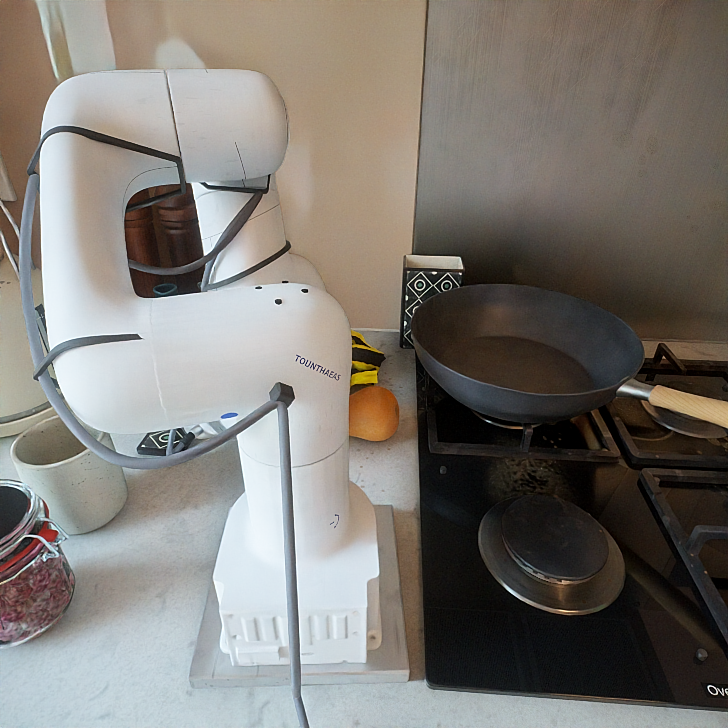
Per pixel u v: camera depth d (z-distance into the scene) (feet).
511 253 2.633
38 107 2.400
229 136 1.237
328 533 1.269
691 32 2.087
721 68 2.146
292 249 2.690
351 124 2.348
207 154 1.248
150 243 2.551
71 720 1.252
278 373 0.974
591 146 2.339
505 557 1.608
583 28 2.104
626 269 2.637
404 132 2.351
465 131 2.341
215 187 1.478
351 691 1.312
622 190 2.432
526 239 2.588
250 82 1.243
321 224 2.608
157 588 1.551
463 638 1.403
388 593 1.484
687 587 1.538
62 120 1.086
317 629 1.224
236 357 0.941
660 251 2.575
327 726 1.245
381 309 2.843
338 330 1.031
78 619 1.467
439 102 2.284
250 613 1.186
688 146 2.312
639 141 2.314
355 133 2.367
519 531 1.610
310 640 1.250
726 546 1.664
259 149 1.280
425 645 1.387
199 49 2.228
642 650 1.379
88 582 1.566
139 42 2.229
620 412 2.254
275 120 1.265
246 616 1.191
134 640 1.418
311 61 2.224
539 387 2.142
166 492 1.876
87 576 1.584
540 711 1.276
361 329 2.910
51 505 1.581
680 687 1.301
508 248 2.620
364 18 2.128
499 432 2.134
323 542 1.274
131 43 2.234
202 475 1.949
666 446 2.069
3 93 2.377
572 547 1.558
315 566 1.273
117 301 0.942
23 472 1.525
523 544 1.570
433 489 1.863
